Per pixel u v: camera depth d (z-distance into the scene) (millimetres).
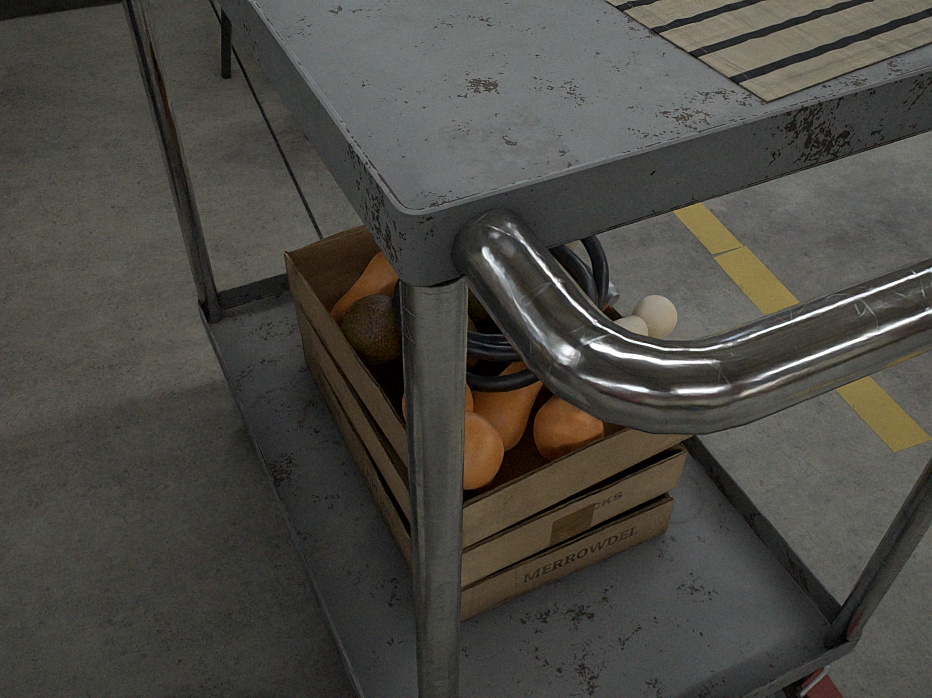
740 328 269
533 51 429
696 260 1599
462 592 884
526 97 400
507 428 869
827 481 1272
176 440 1306
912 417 1355
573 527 912
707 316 1500
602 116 390
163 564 1167
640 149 319
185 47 2102
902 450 1312
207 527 1206
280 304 1253
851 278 1571
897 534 771
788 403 268
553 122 386
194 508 1226
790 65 420
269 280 1248
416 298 325
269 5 458
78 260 1577
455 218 300
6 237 1617
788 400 265
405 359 353
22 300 1505
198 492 1244
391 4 460
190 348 1434
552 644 913
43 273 1552
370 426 944
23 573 1156
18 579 1150
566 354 265
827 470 1285
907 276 284
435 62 420
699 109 395
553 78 412
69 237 1620
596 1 466
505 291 284
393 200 297
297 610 1125
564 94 402
